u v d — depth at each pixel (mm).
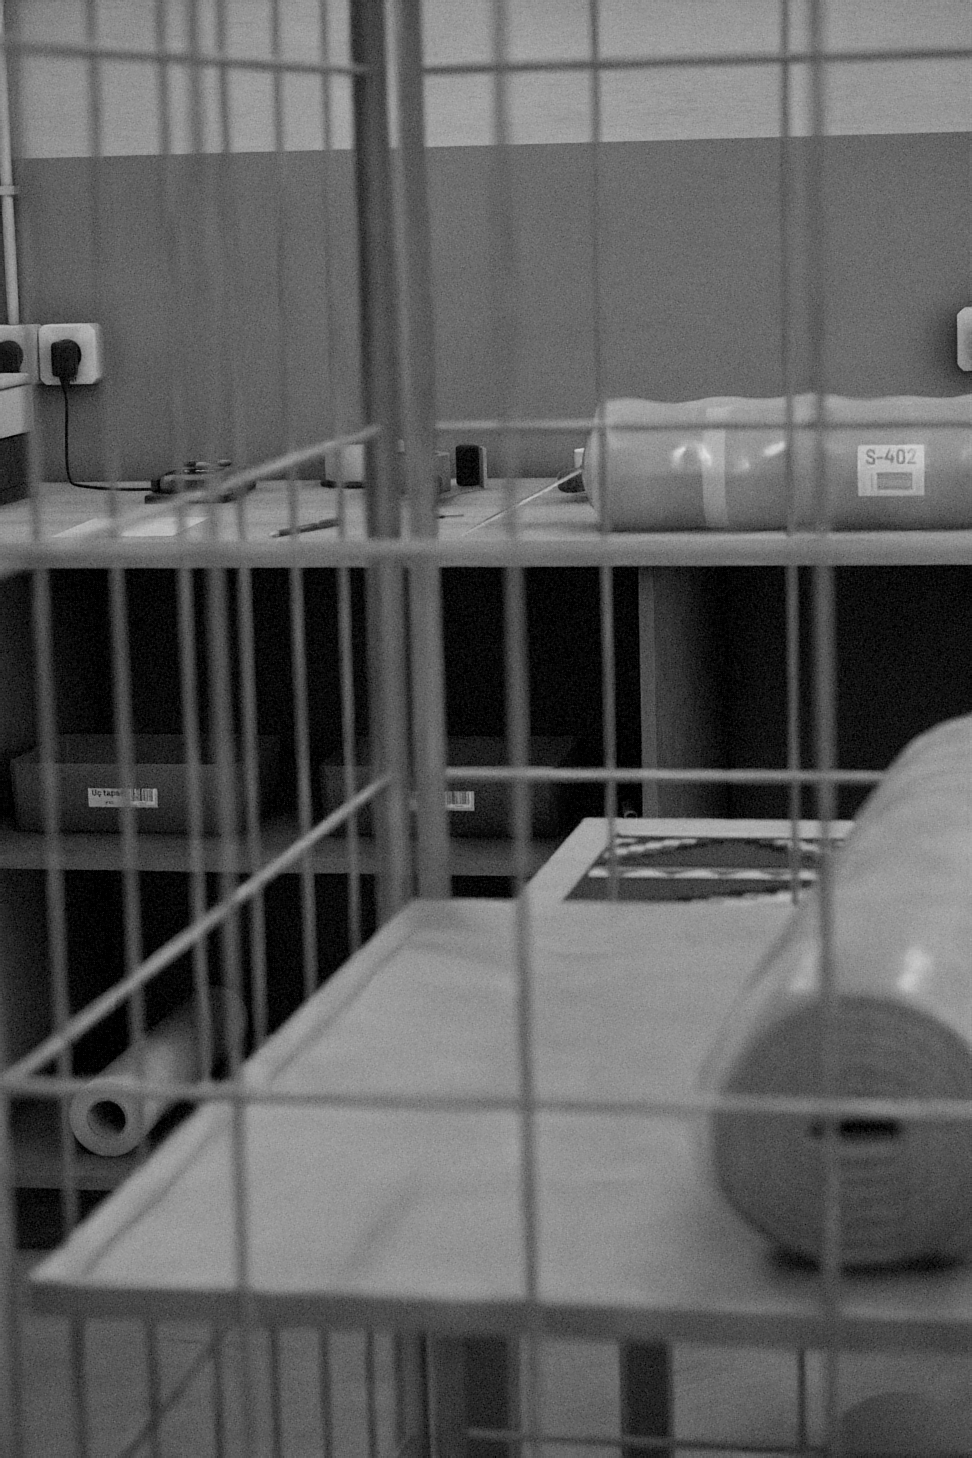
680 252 4636
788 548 1192
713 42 4581
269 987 4913
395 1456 2021
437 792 1989
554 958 1840
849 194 4579
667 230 4635
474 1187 1437
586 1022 1703
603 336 1933
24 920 4573
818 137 1167
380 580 1975
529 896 2537
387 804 1997
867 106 4556
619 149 4629
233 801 4301
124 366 4816
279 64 1732
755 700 4664
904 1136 1300
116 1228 1395
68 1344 3977
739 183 4606
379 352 1953
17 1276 4226
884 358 4607
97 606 4868
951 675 4606
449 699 4790
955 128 4538
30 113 4782
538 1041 1670
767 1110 1227
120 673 1487
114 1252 1364
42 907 4645
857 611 4616
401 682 1986
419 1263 1340
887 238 4579
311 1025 1713
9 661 4508
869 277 4592
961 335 4540
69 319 4820
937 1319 1266
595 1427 3672
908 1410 2713
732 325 4639
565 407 4703
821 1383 3784
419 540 1963
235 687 4848
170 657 4860
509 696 4772
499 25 1182
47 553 1245
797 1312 1276
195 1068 4547
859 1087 1300
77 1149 4379
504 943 1879
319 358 4759
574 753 4362
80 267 4805
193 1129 1535
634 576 4709
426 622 1972
